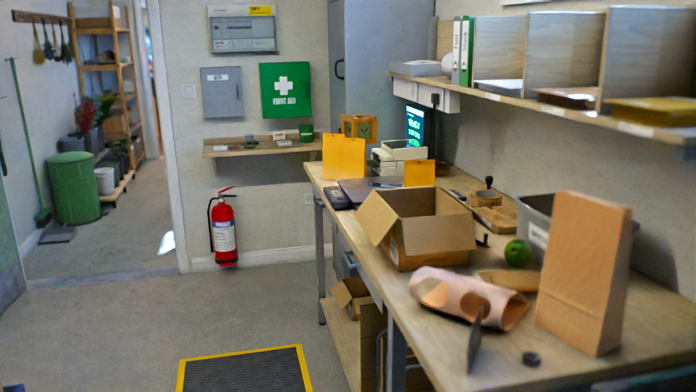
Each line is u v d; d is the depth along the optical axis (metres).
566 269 1.016
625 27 1.034
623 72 1.063
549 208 1.494
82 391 2.278
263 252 3.512
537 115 1.767
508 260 1.357
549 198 1.486
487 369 0.955
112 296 3.138
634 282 1.270
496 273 1.272
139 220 4.460
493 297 1.049
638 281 1.275
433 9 2.530
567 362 0.968
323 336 2.687
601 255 0.946
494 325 1.049
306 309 2.957
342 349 2.280
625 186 1.385
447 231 1.322
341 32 2.546
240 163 3.312
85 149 4.889
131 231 4.206
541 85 1.359
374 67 2.549
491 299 1.047
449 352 1.010
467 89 1.656
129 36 6.207
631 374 1.011
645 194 1.316
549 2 1.642
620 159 1.395
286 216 3.483
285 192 3.434
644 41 1.053
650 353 0.985
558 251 1.031
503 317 1.124
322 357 2.510
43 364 2.473
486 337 1.056
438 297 1.217
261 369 2.417
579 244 0.988
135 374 2.397
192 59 3.070
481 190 1.880
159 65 3.024
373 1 2.456
